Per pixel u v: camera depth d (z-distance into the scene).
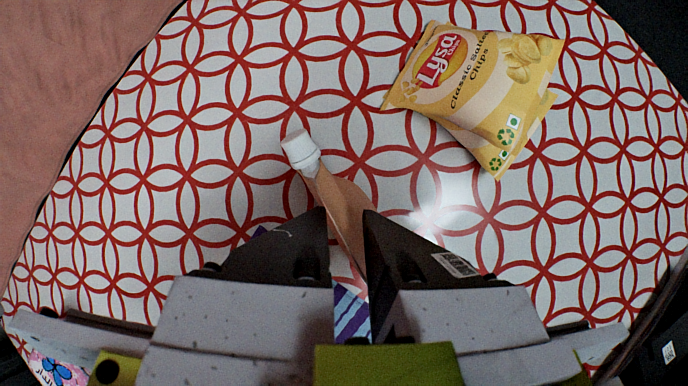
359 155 0.323
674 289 0.263
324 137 0.326
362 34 0.331
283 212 0.323
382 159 0.321
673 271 0.292
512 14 0.324
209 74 0.337
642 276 0.297
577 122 0.313
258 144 0.329
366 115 0.325
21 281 0.337
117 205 0.334
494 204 0.313
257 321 0.064
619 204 0.305
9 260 0.325
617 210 0.304
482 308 0.076
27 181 0.294
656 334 0.253
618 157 0.308
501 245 0.310
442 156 0.319
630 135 0.308
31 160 0.288
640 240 0.300
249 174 0.327
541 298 0.304
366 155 0.322
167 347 0.054
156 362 0.050
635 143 0.308
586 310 0.299
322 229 0.114
